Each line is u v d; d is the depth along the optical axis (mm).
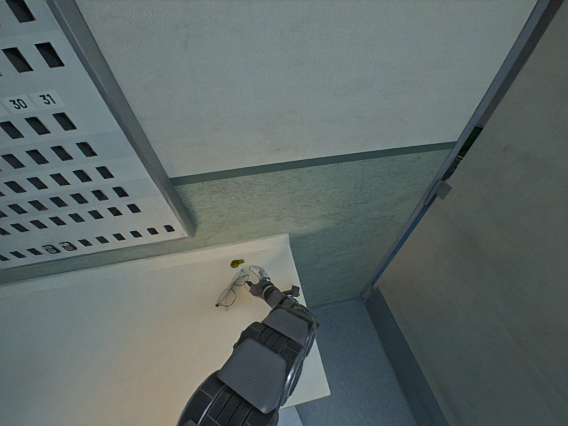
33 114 278
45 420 395
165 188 423
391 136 490
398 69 379
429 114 465
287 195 564
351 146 489
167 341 506
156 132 375
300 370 169
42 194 368
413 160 564
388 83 395
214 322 537
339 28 315
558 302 393
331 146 478
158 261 636
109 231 470
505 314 503
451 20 333
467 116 490
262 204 570
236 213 574
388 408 1009
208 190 497
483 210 527
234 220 593
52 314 562
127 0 246
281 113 398
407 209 739
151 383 443
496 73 419
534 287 433
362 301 1414
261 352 164
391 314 1059
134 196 417
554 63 343
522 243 447
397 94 415
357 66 362
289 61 336
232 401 133
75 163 342
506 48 383
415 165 580
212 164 448
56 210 399
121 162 359
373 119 447
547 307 413
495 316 529
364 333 1274
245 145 432
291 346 175
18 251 453
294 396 421
